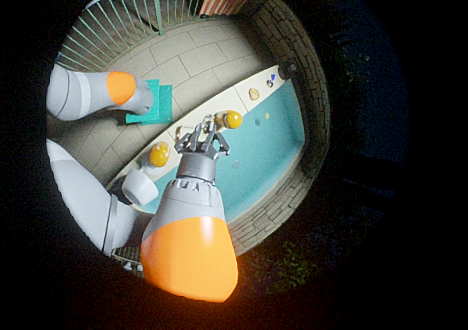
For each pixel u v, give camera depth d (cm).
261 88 86.7
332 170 228.9
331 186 224.6
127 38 51.0
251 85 81.5
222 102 71.3
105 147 53.0
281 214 101.1
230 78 129.0
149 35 68.6
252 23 135.1
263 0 72.1
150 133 89.1
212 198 10.1
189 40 97.7
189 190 9.5
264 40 151.9
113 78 14.5
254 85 83.0
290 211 95.7
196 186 10.8
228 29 120.4
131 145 76.1
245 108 81.5
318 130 169.7
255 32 146.2
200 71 110.7
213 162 17.0
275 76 95.9
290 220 210.6
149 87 55.4
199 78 111.2
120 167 64.1
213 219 7.3
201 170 13.8
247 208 100.8
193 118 63.2
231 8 82.1
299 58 127.0
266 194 109.0
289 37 107.6
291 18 75.7
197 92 111.8
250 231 94.4
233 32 125.0
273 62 168.2
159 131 94.4
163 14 66.8
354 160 141.8
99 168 41.2
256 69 148.0
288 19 81.1
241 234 92.9
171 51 90.0
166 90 94.1
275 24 105.5
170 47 88.1
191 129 63.0
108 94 13.6
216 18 101.7
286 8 64.7
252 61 144.1
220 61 120.7
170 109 98.3
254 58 145.8
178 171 13.3
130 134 75.8
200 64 109.6
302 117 131.6
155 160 35.8
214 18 100.0
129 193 17.0
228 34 121.5
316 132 177.4
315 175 123.6
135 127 79.3
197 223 5.9
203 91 114.9
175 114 102.4
